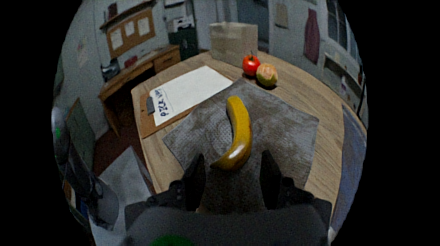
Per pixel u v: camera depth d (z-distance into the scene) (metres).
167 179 0.196
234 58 0.472
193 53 2.055
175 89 0.402
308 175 0.149
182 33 1.759
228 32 0.429
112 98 1.636
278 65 0.482
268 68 0.320
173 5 1.733
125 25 1.317
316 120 0.228
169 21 1.685
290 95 0.318
